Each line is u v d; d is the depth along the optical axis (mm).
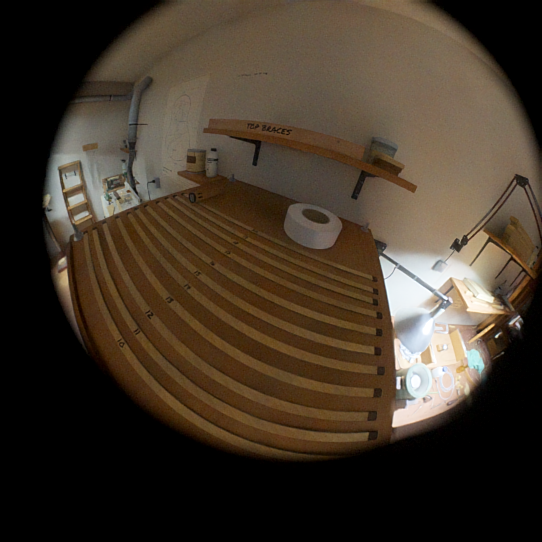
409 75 281
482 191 300
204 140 668
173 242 225
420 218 465
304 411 56
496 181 244
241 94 514
